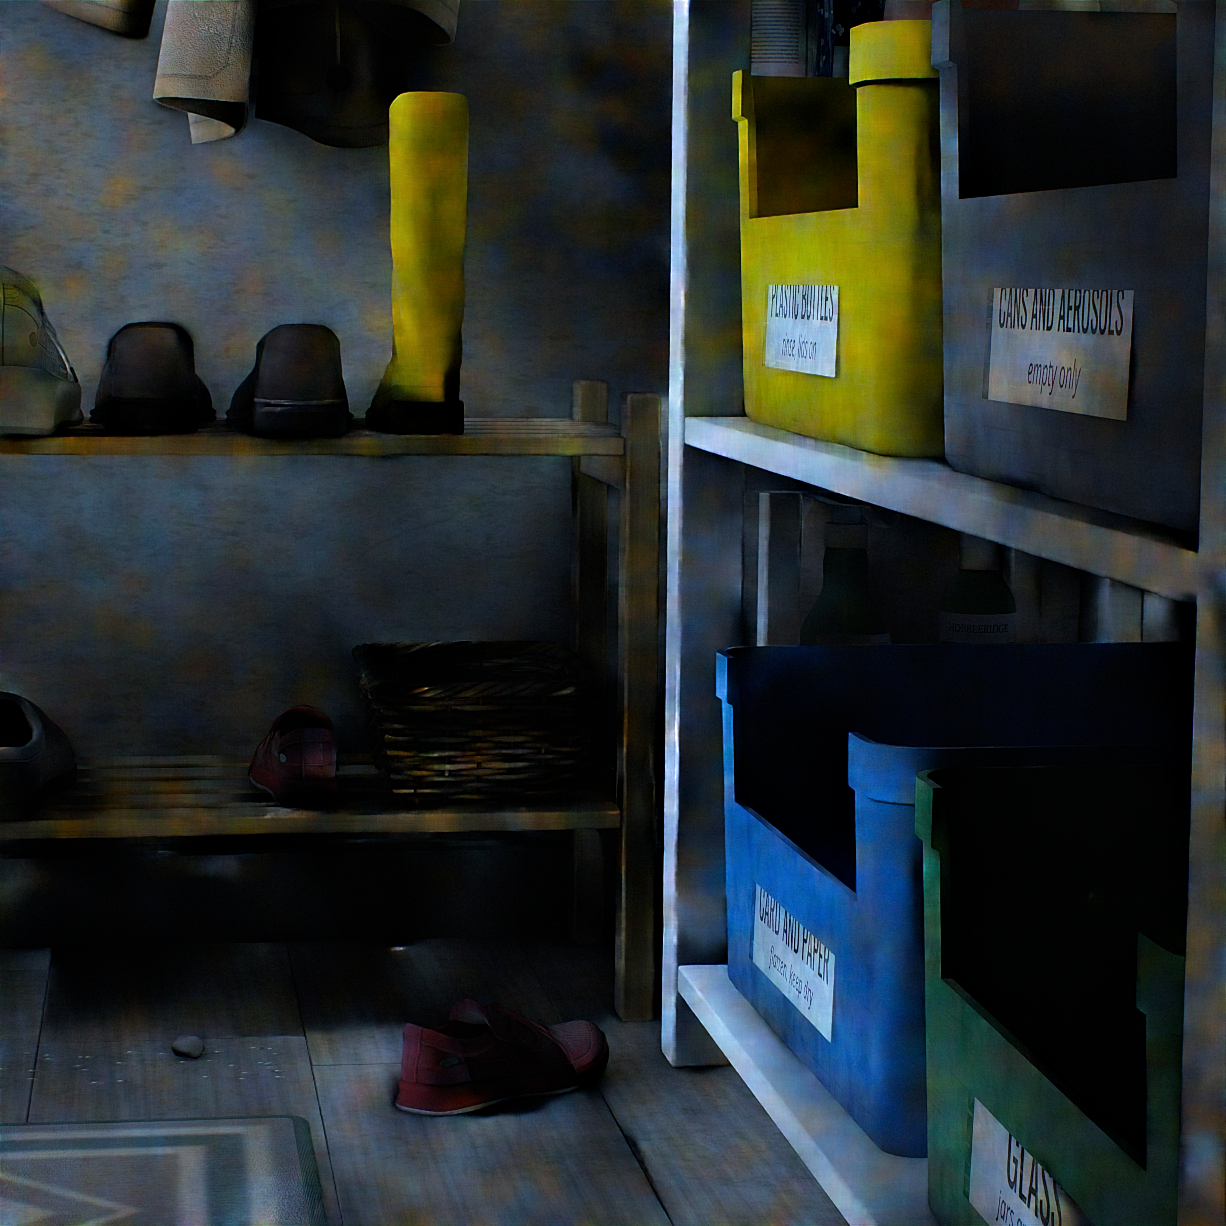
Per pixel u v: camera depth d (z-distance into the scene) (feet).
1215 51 3.166
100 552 7.650
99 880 7.691
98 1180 5.661
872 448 5.075
